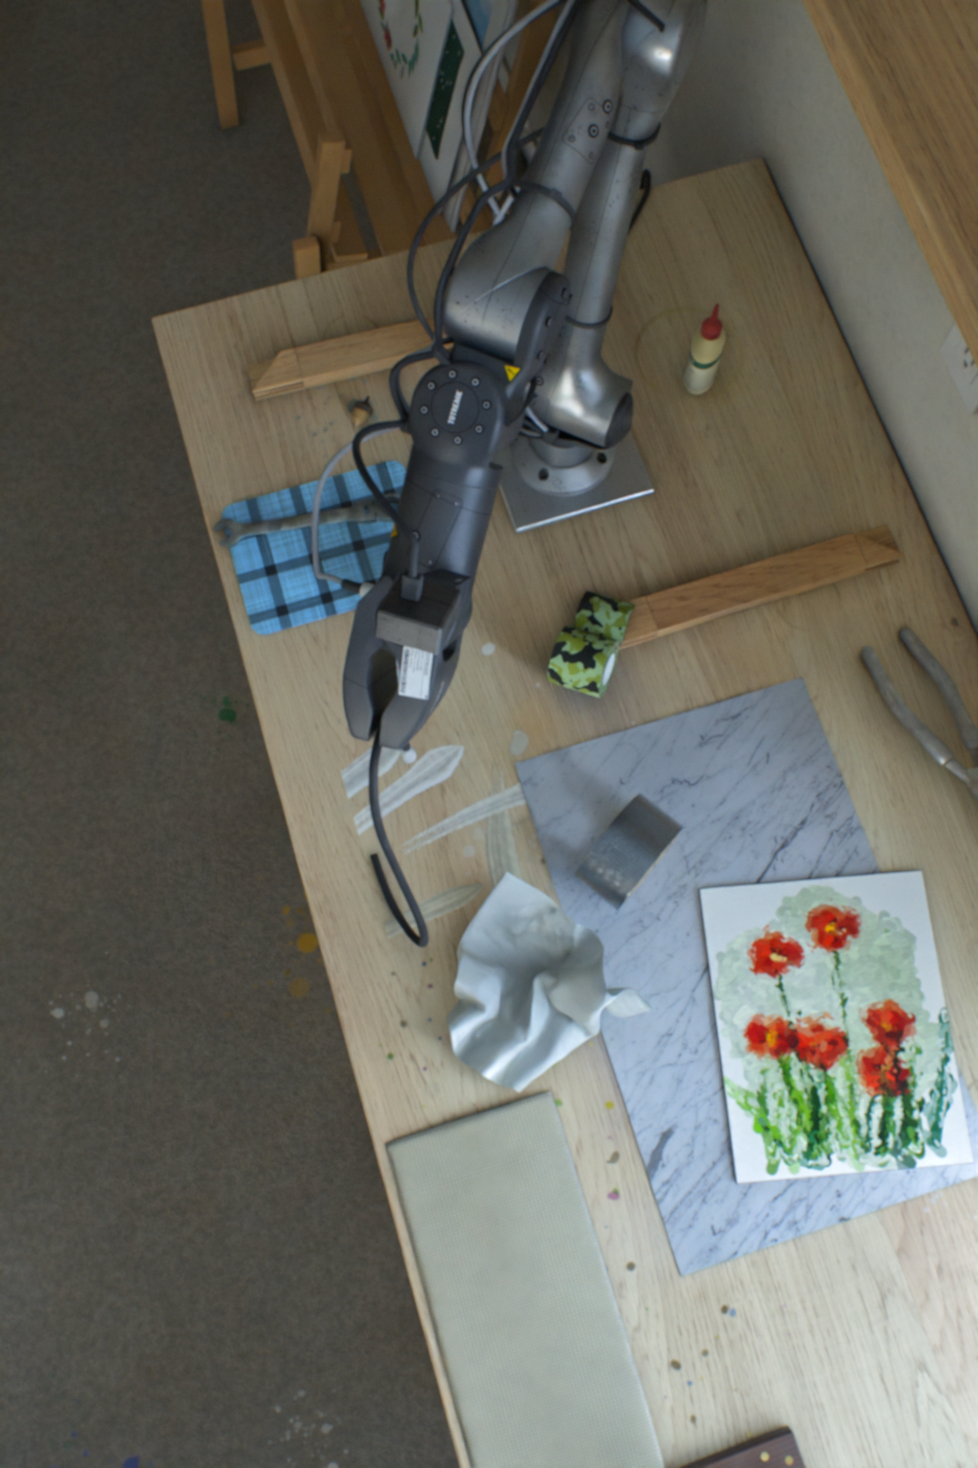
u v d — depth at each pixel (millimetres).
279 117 2508
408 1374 1862
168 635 2195
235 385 1313
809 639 1231
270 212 2444
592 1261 1067
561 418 1164
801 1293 1064
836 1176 1089
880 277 1215
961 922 1152
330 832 1178
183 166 2475
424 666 895
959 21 746
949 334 1111
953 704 1188
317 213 1835
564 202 830
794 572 1231
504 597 1245
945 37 743
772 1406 1039
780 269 1352
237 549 1258
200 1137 1957
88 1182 1939
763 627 1235
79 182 2465
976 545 1186
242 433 1297
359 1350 1871
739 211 1373
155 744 2138
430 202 2014
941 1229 1078
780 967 1136
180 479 2281
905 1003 1127
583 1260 1066
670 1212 1081
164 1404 1851
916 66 737
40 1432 1841
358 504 1262
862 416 1301
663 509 1272
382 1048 1122
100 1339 1876
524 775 1192
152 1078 1983
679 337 1328
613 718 1209
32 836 2094
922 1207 1083
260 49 2349
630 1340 1054
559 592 1246
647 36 855
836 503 1273
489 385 840
